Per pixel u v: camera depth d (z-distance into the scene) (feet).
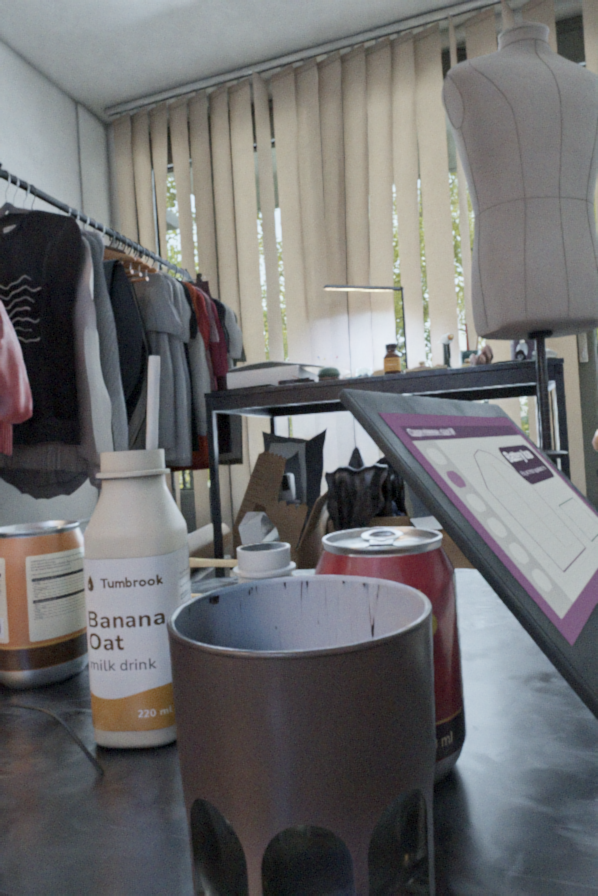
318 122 8.491
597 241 4.403
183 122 9.230
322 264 8.510
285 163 8.732
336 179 8.459
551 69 4.261
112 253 5.584
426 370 5.309
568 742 0.855
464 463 1.199
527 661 1.171
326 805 0.455
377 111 8.281
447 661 0.761
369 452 8.381
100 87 9.119
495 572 0.910
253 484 6.534
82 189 9.429
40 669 1.166
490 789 0.753
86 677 1.230
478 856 0.633
